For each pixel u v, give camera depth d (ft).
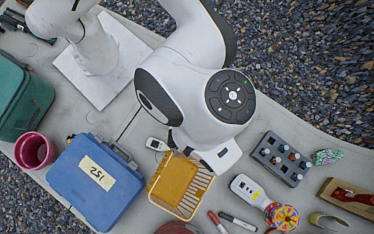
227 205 2.593
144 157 2.871
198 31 1.105
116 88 3.014
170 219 2.712
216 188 2.643
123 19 3.178
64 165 2.646
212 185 2.657
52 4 1.904
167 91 1.078
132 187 2.440
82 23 2.286
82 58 2.838
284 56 4.870
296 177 2.263
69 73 3.197
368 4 4.737
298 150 2.482
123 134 2.974
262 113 2.628
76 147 2.641
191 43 1.092
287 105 4.747
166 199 2.314
